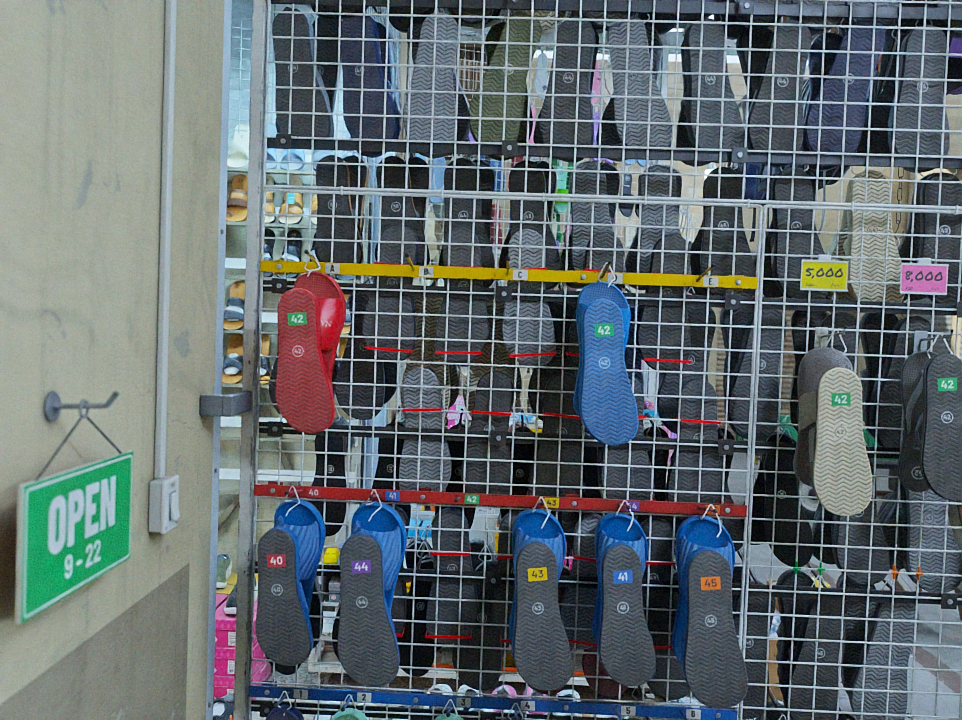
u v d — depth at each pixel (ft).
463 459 6.147
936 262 6.002
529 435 6.158
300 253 14.197
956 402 5.578
